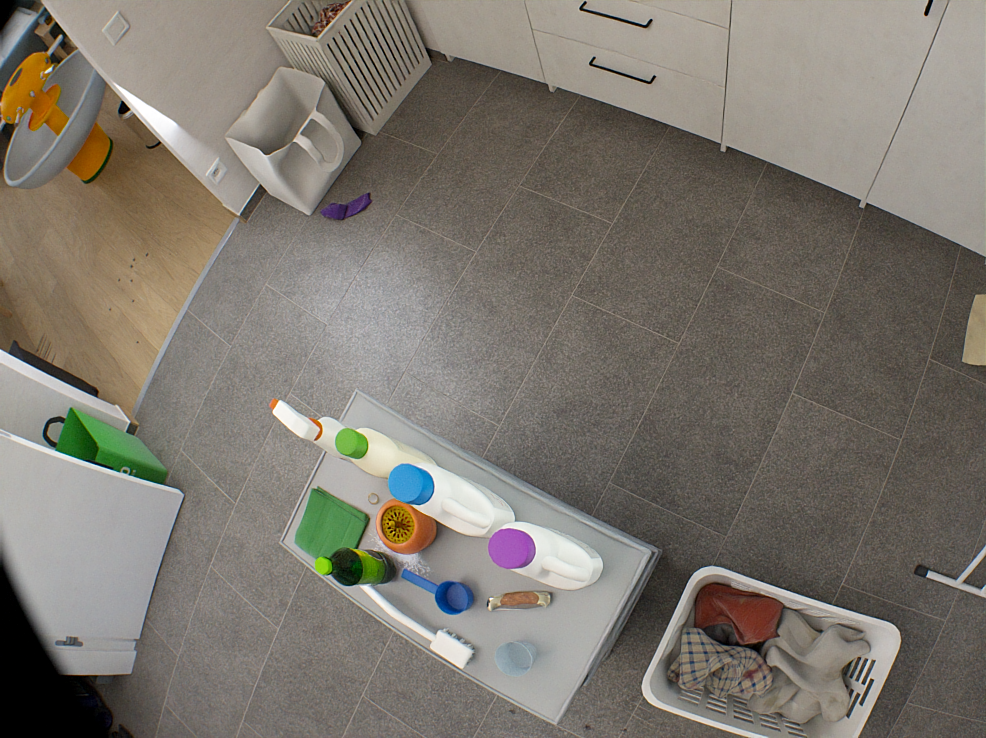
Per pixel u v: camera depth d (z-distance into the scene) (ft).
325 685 5.127
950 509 5.661
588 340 6.520
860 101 5.435
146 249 7.316
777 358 6.362
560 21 6.331
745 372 6.323
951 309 6.466
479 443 6.151
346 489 3.435
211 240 7.271
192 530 5.761
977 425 5.967
